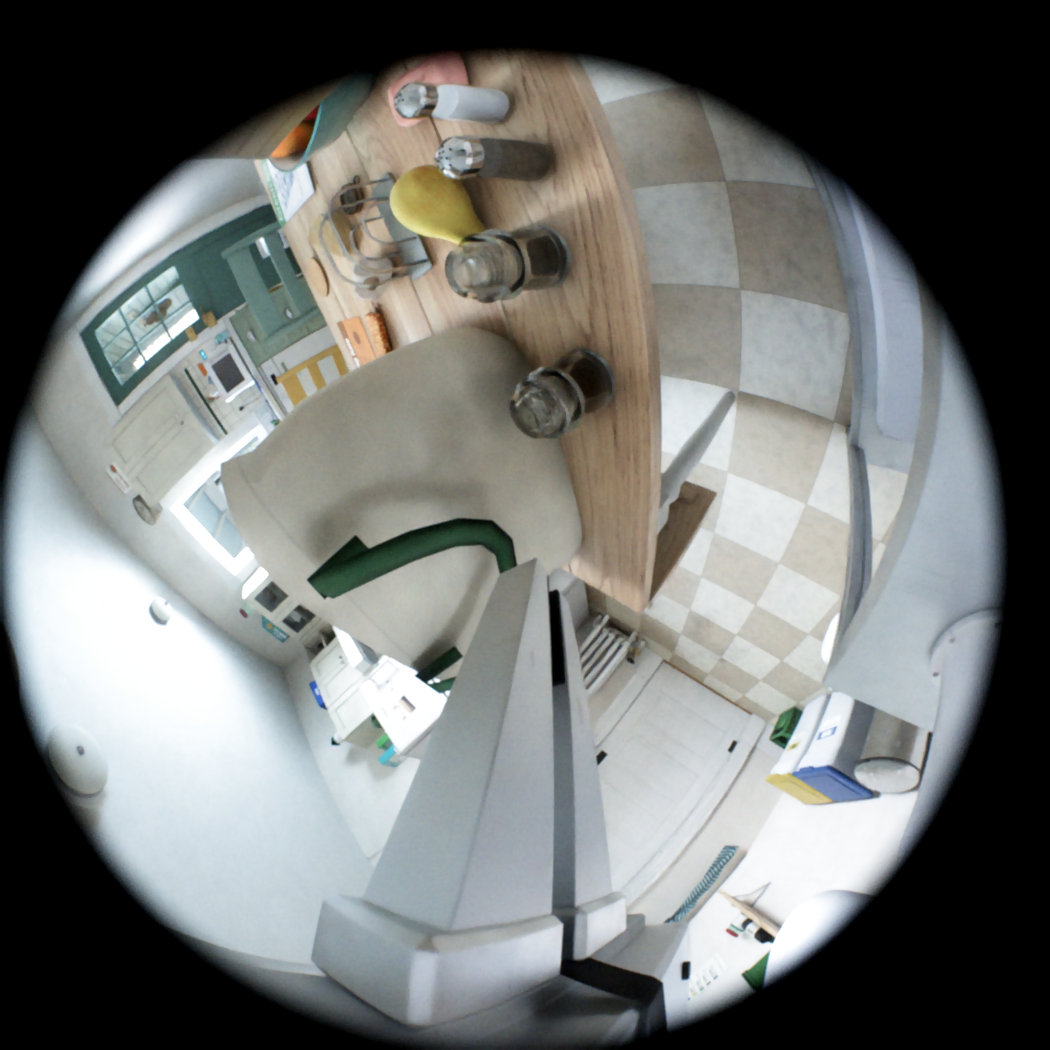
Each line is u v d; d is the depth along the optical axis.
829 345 0.379
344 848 1.512
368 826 1.780
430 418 0.245
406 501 0.270
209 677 1.754
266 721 2.076
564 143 0.091
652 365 0.212
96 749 0.383
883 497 0.451
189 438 1.504
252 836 0.969
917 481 0.090
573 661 0.079
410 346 0.242
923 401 0.066
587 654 2.182
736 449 0.810
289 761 1.919
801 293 0.350
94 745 0.384
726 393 0.693
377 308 0.396
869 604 0.166
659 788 1.546
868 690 0.181
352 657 2.399
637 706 1.969
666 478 0.521
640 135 0.256
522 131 0.091
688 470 0.547
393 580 0.301
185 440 1.485
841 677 0.214
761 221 0.283
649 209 0.445
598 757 1.816
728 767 1.440
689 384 0.791
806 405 0.535
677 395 0.851
